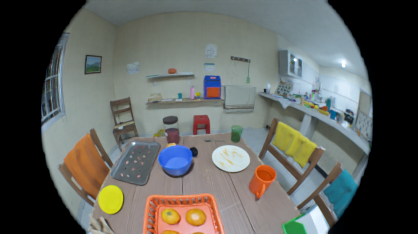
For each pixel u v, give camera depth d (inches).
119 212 5.90
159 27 47.82
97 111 38.98
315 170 33.78
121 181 11.06
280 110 74.87
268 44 64.18
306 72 81.15
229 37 59.13
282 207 7.75
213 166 17.28
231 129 87.23
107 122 49.37
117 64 50.24
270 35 60.78
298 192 26.73
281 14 30.65
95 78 33.73
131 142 20.90
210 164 17.76
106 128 47.77
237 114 83.23
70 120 16.11
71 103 16.58
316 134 39.42
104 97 45.63
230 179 14.42
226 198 11.21
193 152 18.82
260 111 86.70
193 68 64.30
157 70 60.02
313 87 92.67
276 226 5.34
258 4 29.95
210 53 62.14
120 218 5.10
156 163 16.92
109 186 8.66
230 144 23.65
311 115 34.12
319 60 66.10
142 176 13.31
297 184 13.03
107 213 4.50
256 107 84.29
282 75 77.26
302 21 24.92
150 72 59.42
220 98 68.49
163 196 8.71
